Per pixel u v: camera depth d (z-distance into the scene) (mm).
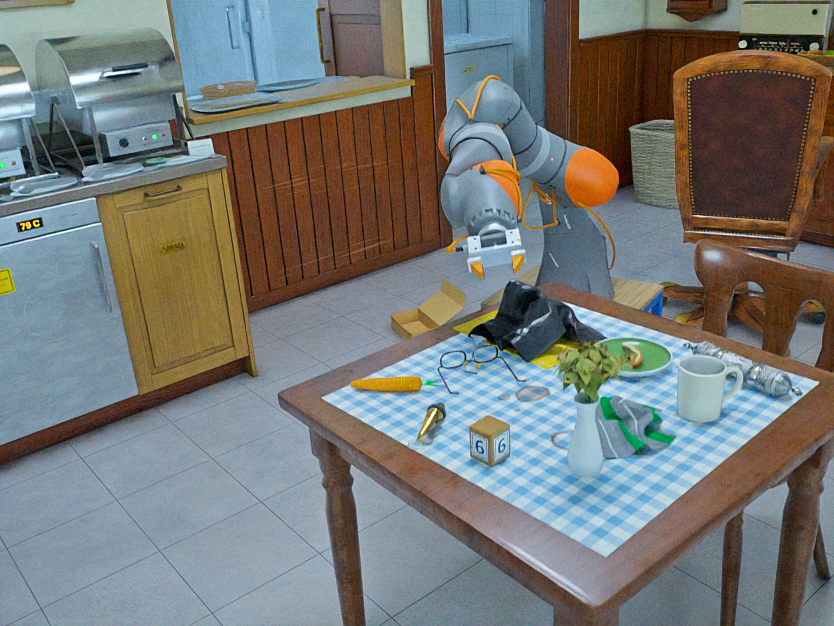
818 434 1377
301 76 6430
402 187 4317
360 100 4025
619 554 1137
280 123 3761
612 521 1202
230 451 2824
